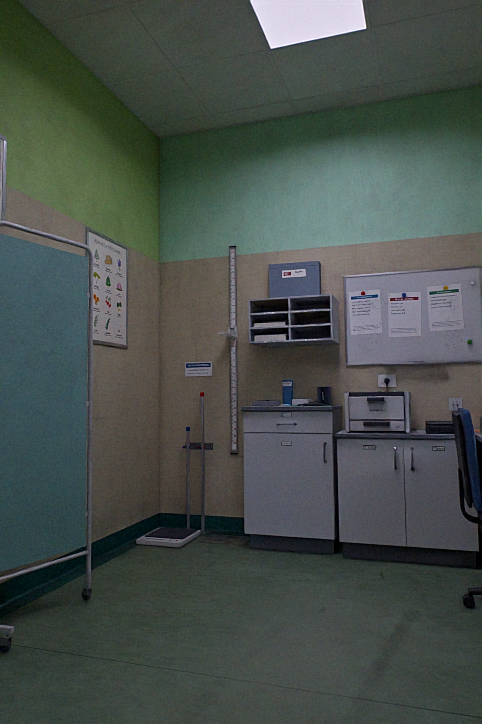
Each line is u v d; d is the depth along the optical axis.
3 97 2.724
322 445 3.389
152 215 4.223
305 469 3.412
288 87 3.675
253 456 3.520
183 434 4.154
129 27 3.064
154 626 2.345
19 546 2.349
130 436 3.793
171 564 3.218
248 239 4.096
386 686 1.840
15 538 2.334
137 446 3.881
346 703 1.741
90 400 2.711
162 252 4.310
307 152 3.998
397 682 1.865
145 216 4.113
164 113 3.993
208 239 4.196
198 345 4.163
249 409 3.527
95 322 3.420
